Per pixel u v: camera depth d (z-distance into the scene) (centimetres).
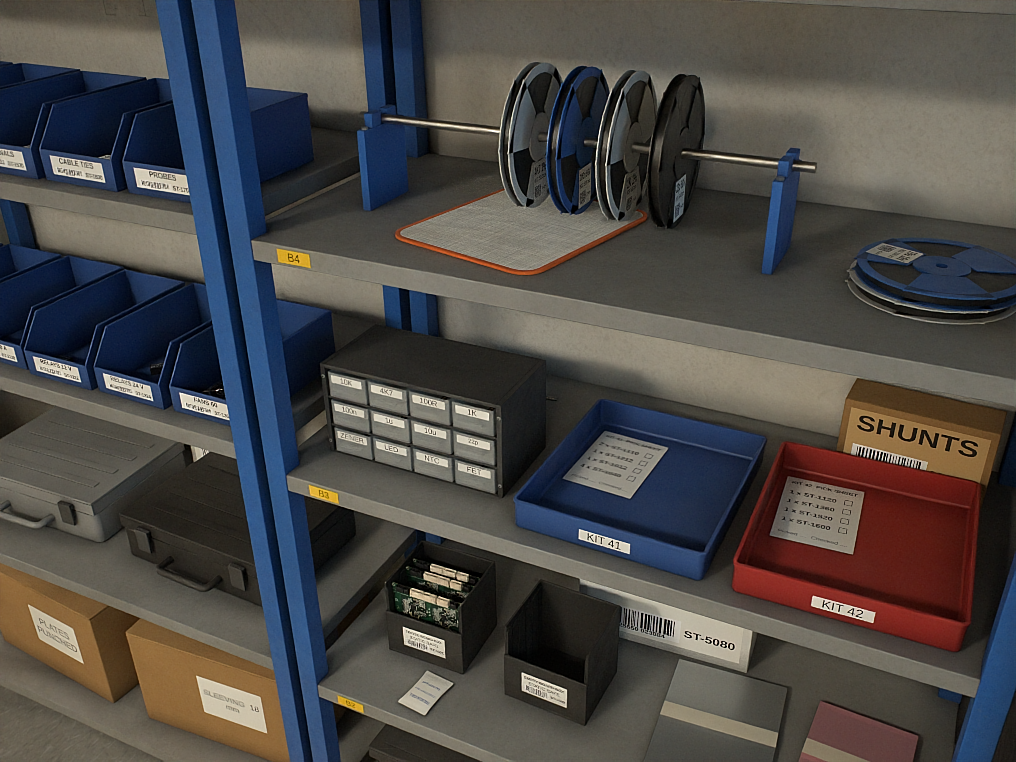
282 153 140.7
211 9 109.9
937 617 107.1
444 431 134.3
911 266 106.7
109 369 157.6
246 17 163.5
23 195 138.7
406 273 114.6
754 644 167.5
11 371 163.3
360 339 145.8
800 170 109.3
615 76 140.1
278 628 158.5
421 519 132.3
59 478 193.9
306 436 203.5
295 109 141.3
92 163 134.1
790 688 159.6
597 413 150.1
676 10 132.2
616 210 116.4
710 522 129.5
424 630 161.9
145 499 187.3
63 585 183.7
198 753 196.0
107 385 155.3
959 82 121.1
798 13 125.7
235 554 172.4
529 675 153.9
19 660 219.0
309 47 160.6
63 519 190.5
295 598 152.7
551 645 167.3
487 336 171.0
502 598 179.4
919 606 114.8
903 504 132.6
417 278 114.2
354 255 118.1
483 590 163.6
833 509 131.5
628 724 153.3
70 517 189.2
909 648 109.2
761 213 130.5
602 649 152.1
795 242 120.7
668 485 137.1
